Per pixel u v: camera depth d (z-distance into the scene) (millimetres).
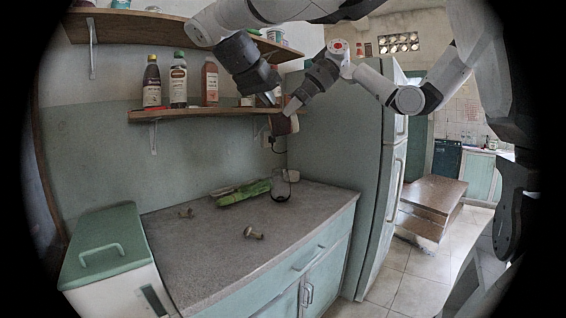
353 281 908
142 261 271
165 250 411
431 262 1129
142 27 398
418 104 367
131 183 563
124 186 543
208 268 368
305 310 637
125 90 503
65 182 374
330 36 3531
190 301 269
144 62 532
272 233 521
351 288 921
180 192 717
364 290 860
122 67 476
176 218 588
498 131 171
